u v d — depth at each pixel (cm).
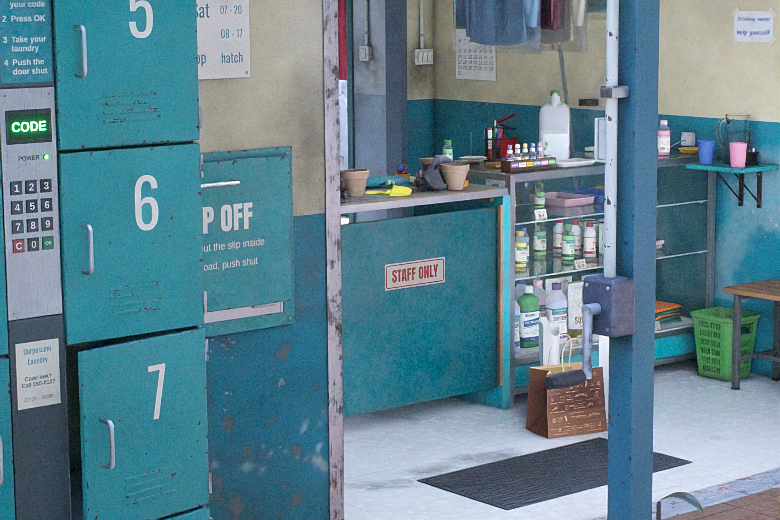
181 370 397.6
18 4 364.0
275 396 473.9
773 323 772.5
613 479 334.7
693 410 716.7
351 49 979.3
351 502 594.5
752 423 695.1
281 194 464.6
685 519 572.9
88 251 380.2
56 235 375.6
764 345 777.7
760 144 767.9
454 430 688.1
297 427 479.7
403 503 592.8
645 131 322.9
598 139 327.8
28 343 374.4
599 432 683.2
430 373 696.8
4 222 367.8
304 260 474.7
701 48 787.8
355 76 981.1
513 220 712.3
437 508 586.9
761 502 590.7
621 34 321.3
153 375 391.6
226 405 464.2
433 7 924.5
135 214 386.6
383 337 679.7
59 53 370.5
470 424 697.1
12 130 366.1
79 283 379.7
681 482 614.8
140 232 387.9
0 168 365.1
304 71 467.6
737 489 604.2
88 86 375.7
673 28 799.2
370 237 670.1
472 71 905.6
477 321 709.3
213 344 459.5
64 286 378.0
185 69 390.5
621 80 322.5
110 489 385.7
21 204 369.3
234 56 452.8
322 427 485.1
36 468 379.0
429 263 689.9
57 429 381.1
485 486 609.6
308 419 481.8
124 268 386.4
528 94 876.2
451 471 630.8
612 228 323.3
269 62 460.3
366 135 979.0
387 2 918.5
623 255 326.6
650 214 326.2
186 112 392.0
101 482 383.6
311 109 470.5
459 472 626.5
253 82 457.9
